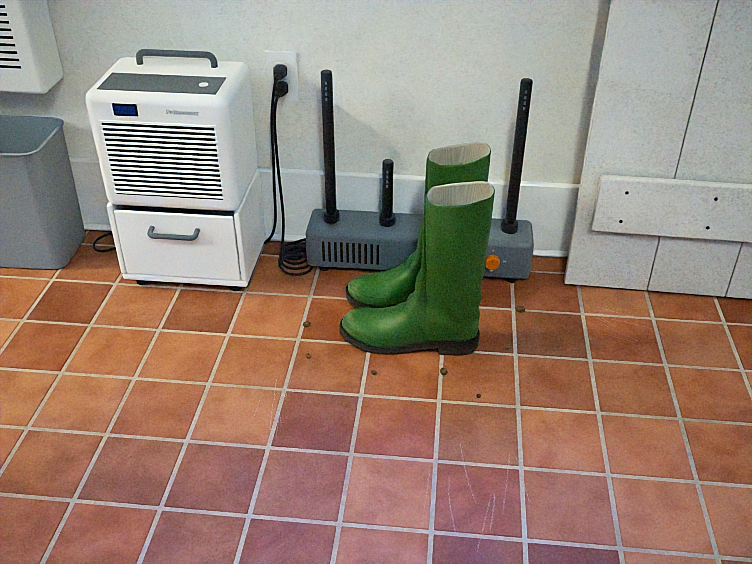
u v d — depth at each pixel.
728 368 1.661
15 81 1.750
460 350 1.677
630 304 1.828
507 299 1.842
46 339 1.726
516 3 1.661
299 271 1.927
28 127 1.900
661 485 1.415
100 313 1.797
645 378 1.633
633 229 1.745
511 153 1.859
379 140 1.874
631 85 1.583
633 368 1.657
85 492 1.400
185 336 1.735
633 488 1.410
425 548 1.311
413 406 1.569
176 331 1.751
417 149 1.877
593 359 1.682
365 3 1.693
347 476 1.432
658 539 1.326
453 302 1.610
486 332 1.748
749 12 1.474
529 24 1.683
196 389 1.605
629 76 1.573
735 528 1.344
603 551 1.307
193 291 1.863
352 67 1.777
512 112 1.800
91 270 1.929
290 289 1.870
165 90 1.599
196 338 1.730
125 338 1.729
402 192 1.926
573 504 1.382
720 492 1.403
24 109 1.921
